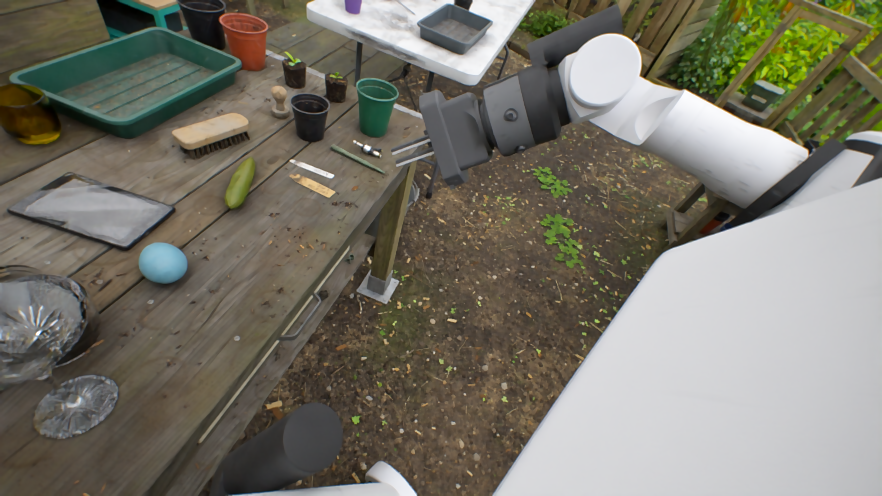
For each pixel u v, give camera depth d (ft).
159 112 2.908
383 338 5.160
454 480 4.264
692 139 1.385
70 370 1.808
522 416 4.887
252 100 3.429
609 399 0.253
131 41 3.309
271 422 4.248
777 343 0.231
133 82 3.197
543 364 5.442
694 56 13.413
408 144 1.725
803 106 13.528
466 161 1.650
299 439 0.701
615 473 0.204
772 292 0.274
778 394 0.202
